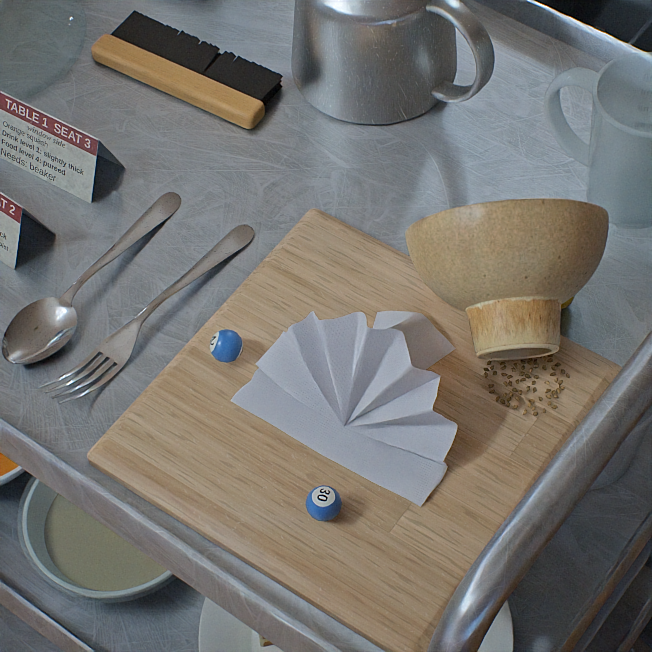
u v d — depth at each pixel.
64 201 1.092
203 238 1.069
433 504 0.924
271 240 1.067
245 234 1.068
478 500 0.925
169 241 1.068
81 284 1.027
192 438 0.956
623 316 1.021
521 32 1.186
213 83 1.137
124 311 1.033
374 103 1.111
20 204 1.092
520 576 0.786
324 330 0.935
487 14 1.199
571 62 1.165
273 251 1.049
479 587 0.776
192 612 1.260
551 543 1.290
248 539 0.913
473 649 0.783
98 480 0.954
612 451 0.828
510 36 1.184
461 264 0.929
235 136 1.127
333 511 0.906
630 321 1.019
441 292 0.960
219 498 0.930
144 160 1.114
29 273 1.054
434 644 0.788
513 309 0.937
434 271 0.948
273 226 1.074
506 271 0.922
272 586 0.908
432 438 0.932
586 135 1.120
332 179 1.099
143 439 0.956
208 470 0.942
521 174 1.099
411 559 0.903
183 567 0.914
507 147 1.114
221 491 0.933
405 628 0.876
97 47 1.163
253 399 0.969
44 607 1.265
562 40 1.175
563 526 1.300
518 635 1.241
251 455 0.948
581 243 0.928
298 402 0.967
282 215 1.080
